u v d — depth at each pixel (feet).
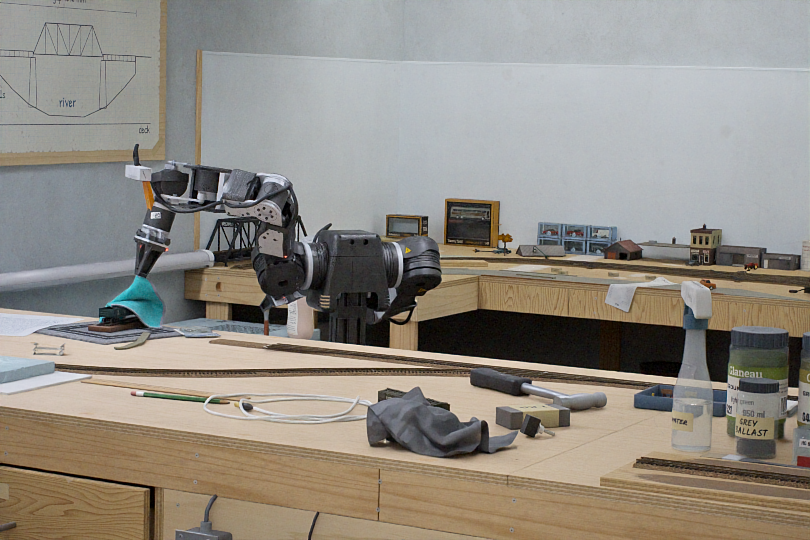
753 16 17.726
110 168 15.319
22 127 14.285
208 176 11.996
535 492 7.791
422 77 19.417
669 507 7.504
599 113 18.485
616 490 7.612
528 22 18.865
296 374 10.344
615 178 18.452
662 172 18.209
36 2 14.329
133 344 11.315
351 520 8.240
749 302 15.002
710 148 17.953
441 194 19.409
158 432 8.721
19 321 12.354
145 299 12.267
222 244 16.823
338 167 18.543
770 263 17.493
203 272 16.240
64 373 10.143
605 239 18.379
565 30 18.675
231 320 16.275
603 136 18.482
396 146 19.569
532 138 18.858
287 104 17.626
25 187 14.396
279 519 8.426
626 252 18.025
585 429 8.944
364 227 19.088
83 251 15.082
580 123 18.591
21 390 9.575
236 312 17.123
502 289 16.068
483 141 19.128
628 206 18.407
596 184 18.556
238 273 16.063
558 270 16.633
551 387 10.185
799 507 7.285
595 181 18.558
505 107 18.979
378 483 8.160
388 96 19.343
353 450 8.282
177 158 16.139
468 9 19.181
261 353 11.187
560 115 18.690
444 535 8.017
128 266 15.265
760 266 17.597
